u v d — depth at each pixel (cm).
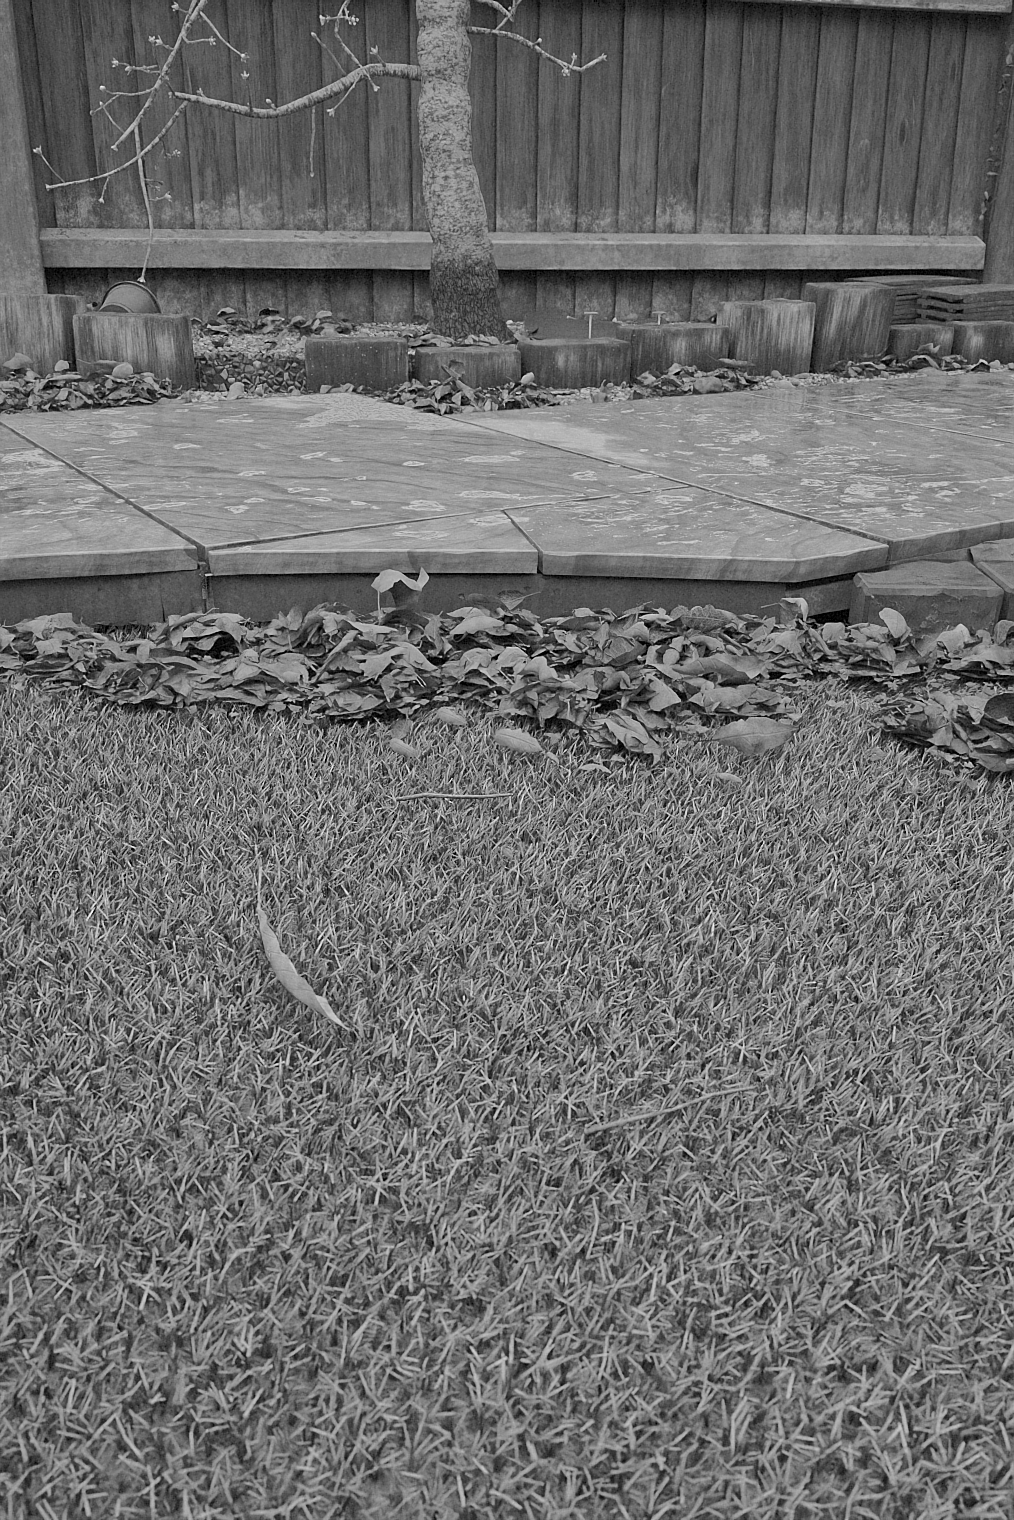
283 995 66.4
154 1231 53.2
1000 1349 47.0
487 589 122.5
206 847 83.5
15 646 113.6
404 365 230.4
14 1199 54.0
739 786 90.6
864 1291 50.8
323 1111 59.9
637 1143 58.6
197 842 83.7
